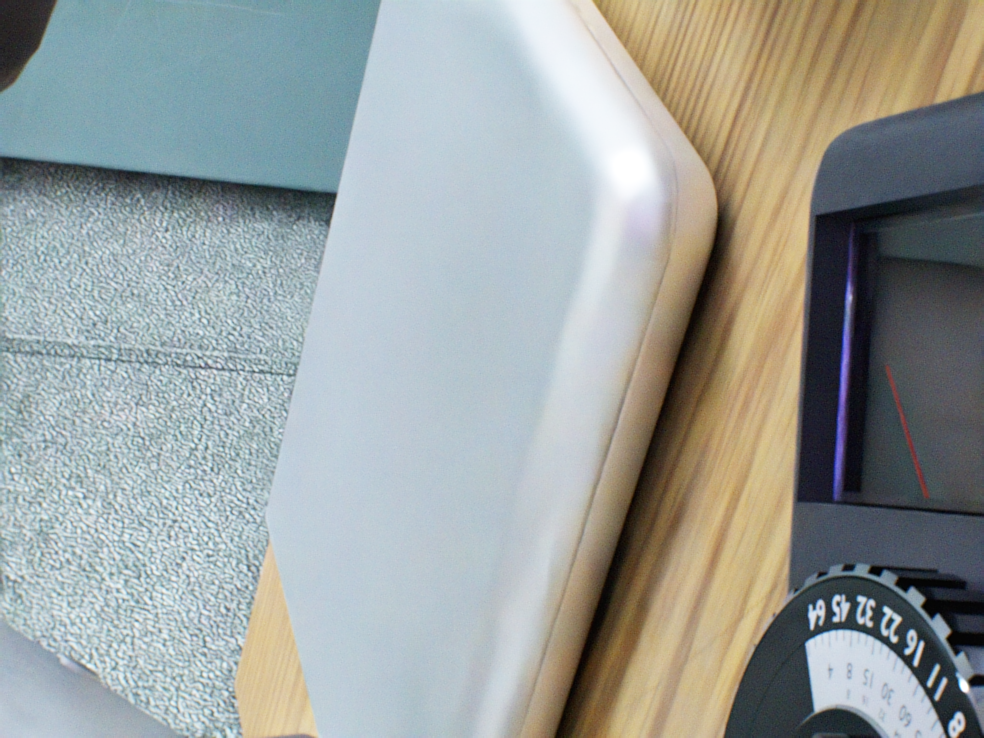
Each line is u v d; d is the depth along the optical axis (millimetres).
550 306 298
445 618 331
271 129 756
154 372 691
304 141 762
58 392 668
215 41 732
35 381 670
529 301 307
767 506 270
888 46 250
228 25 730
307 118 757
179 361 699
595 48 311
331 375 412
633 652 307
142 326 711
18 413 654
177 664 578
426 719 336
